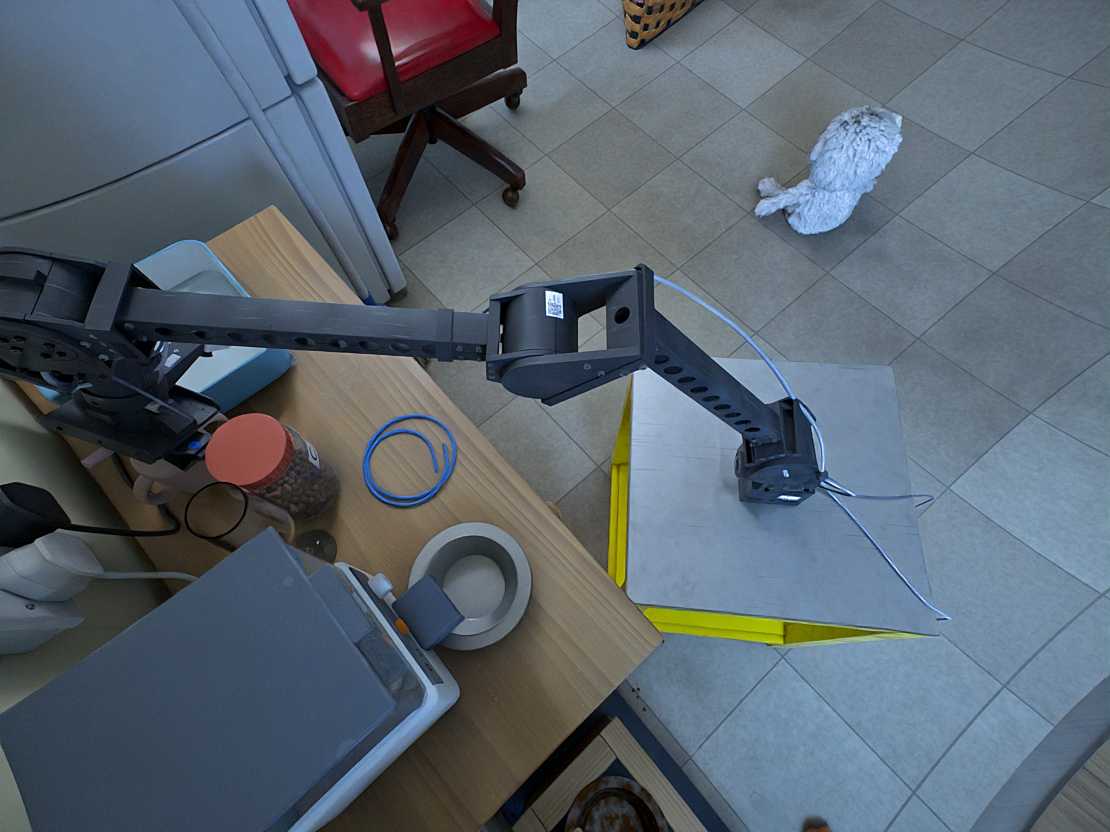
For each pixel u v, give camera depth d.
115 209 1.095
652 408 0.956
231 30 1.026
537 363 0.496
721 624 1.270
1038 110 1.968
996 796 1.296
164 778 0.392
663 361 0.547
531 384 0.531
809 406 0.951
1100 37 2.039
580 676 0.675
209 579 0.435
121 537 0.770
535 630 0.695
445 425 0.797
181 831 0.382
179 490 0.739
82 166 1.030
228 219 1.231
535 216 1.893
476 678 0.677
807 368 0.977
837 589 0.844
